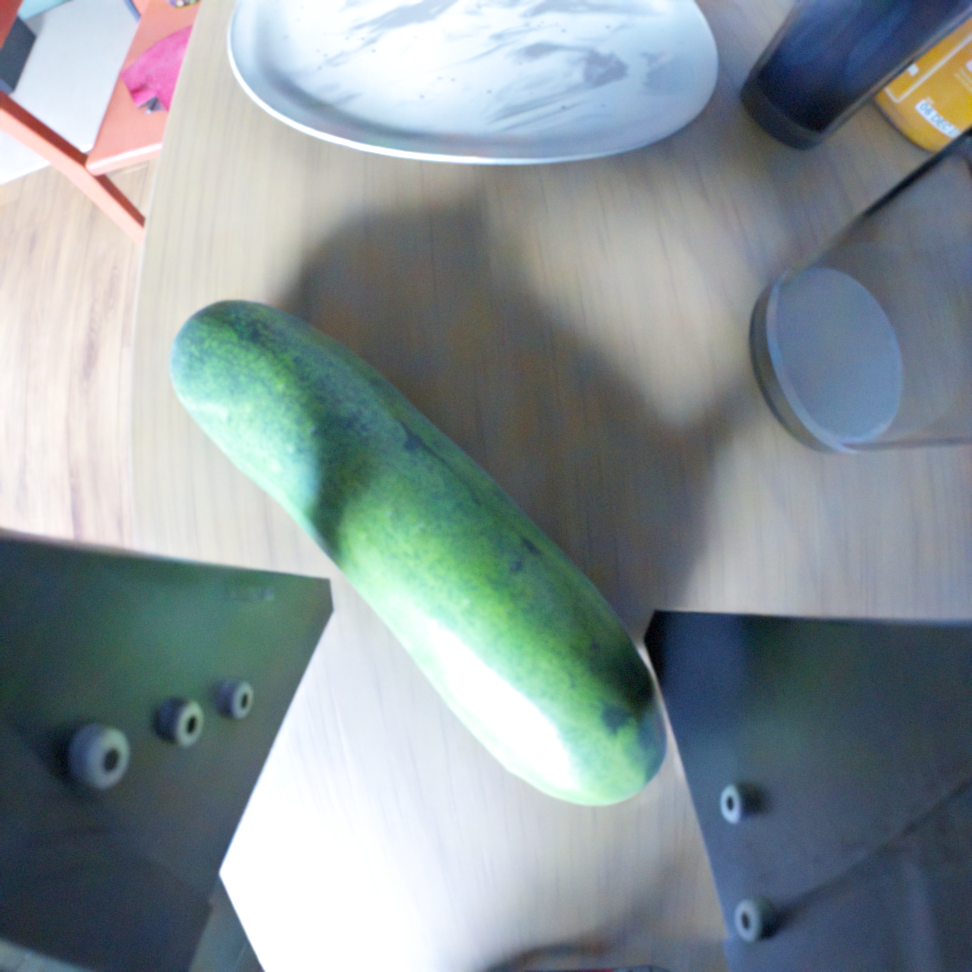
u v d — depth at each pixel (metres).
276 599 0.076
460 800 0.127
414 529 0.087
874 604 0.144
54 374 0.943
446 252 0.131
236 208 0.125
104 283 0.964
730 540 0.137
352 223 0.129
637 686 0.092
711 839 0.060
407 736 0.126
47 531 0.932
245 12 0.107
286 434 0.087
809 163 0.148
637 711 0.089
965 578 0.151
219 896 0.776
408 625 0.091
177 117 0.123
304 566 0.125
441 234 0.131
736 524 0.138
